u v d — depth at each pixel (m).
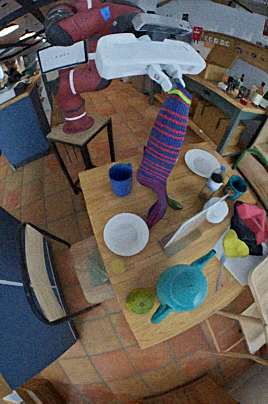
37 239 0.508
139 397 0.561
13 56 4.748
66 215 1.333
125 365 0.752
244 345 0.768
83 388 0.576
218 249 0.487
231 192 0.528
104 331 0.896
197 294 0.311
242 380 0.482
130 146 1.776
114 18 0.122
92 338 0.858
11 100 0.882
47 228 1.265
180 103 0.204
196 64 0.179
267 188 0.653
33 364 0.291
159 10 1.226
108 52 0.136
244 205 0.519
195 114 1.675
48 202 1.388
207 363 0.729
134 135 1.888
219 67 1.031
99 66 0.154
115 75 0.169
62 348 0.568
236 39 0.777
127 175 0.569
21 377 0.175
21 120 1.136
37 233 0.521
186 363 0.751
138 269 0.457
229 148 1.571
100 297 0.647
